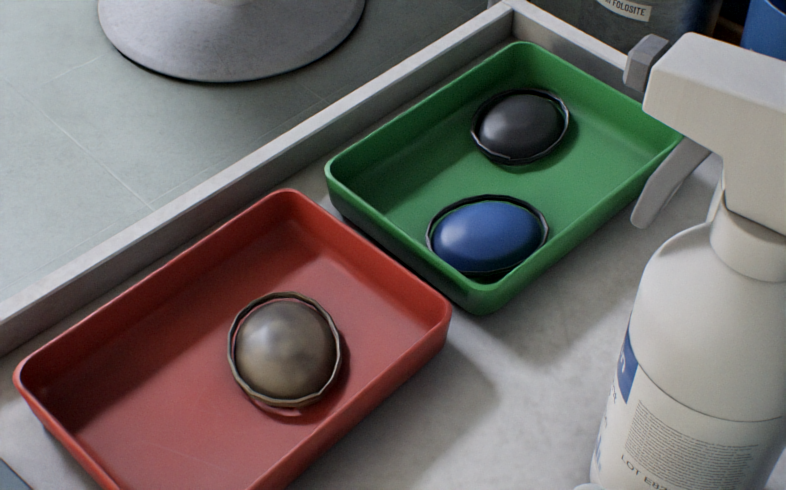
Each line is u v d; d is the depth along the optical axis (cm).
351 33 205.0
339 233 52.1
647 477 39.0
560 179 57.5
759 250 31.2
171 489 44.5
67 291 50.3
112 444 46.0
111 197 173.6
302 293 51.9
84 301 51.5
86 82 194.4
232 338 49.9
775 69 29.7
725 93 29.3
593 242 54.6
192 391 47.9
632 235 54.9
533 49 61.9
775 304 32.3
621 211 56.2
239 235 52.6
